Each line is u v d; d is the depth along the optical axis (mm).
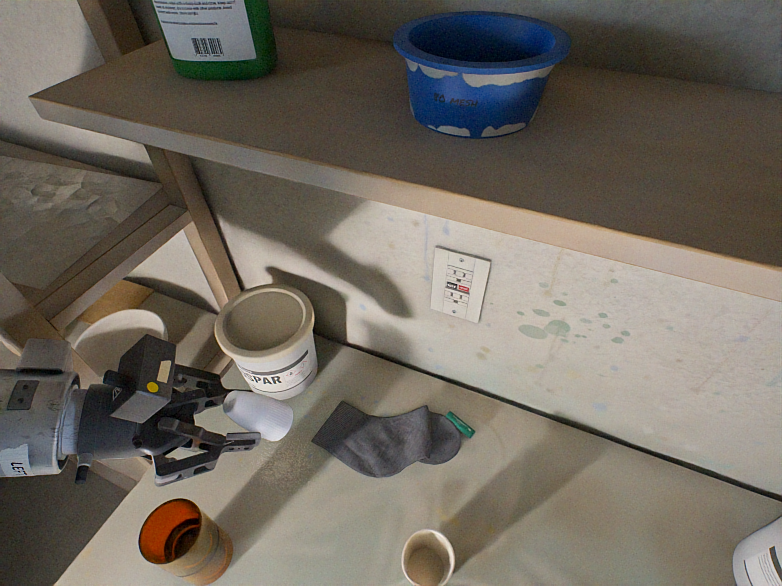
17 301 451
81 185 674
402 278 610
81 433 403
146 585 535
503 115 256
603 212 215
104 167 725
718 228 205
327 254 641
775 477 578
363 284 656
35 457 382
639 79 326
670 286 448
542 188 230
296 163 258
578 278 488
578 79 328
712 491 600
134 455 434
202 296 907
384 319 696
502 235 490
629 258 212
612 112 289
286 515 588
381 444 651
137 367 390
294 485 615
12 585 1303
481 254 521
